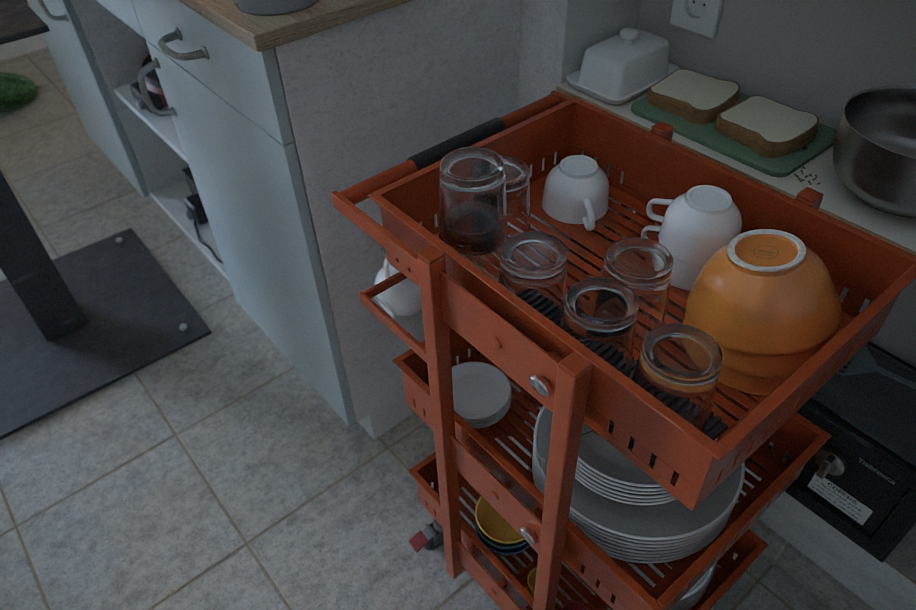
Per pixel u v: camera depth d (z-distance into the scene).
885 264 0.704
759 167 0.918
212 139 1.213
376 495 1.396
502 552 1.125
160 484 1.434
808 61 0.978
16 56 3.024
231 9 0.903
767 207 0.781
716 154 0.955
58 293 1.679
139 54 1.804
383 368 1.380
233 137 1.116
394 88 1.033
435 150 0.889
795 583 1.234
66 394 1.602
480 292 0.716
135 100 1.754
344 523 1.354
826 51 0.953
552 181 0.892
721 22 1.053
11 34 1.192
